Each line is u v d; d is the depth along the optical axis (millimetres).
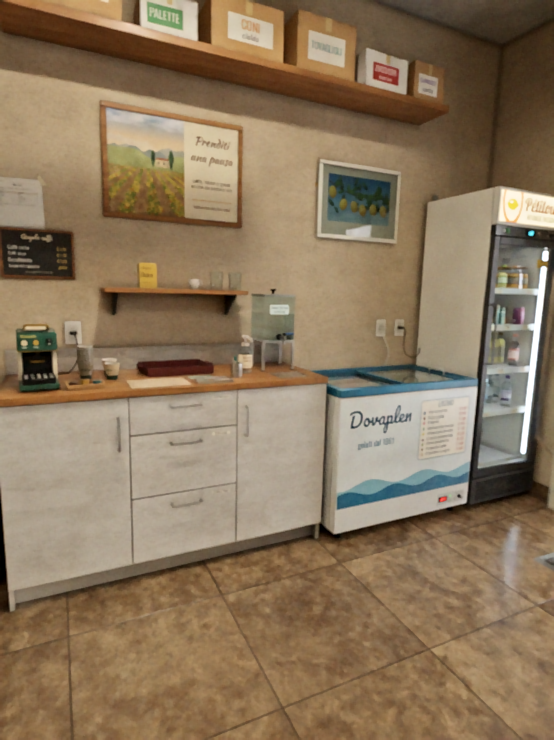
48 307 2286
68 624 1865
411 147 3055
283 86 2517
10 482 1829
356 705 1525
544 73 2981
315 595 2074
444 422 2704
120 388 1996
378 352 3201
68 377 2212
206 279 2604
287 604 2010
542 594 2117
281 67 2335
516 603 2051
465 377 2815
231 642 1785
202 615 1930
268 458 2316
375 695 1565
